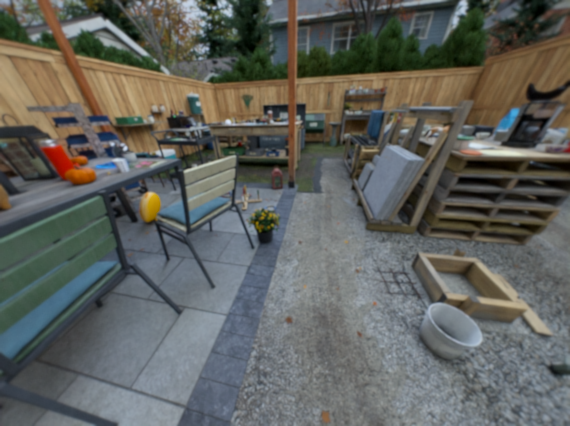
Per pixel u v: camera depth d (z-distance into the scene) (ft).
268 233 5.238
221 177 3.688
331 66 19.325
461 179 5.200
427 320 2.935
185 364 2.921
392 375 2.722
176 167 5.114
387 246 5.206
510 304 3.142
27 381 2.796
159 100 13.243
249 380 2.734
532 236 4.879
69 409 2.016
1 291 1.482
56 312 2.113
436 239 5.414
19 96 7.102
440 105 16.864
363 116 16.837
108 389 2.684
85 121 5.597
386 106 17.707
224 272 4.552
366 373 2.751
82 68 8.890
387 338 3.160
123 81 10.761
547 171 4.241
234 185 4.223
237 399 2.556
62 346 3.205
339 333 3.247
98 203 2.096
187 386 2.687
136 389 2.675
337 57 19.133
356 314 3.533
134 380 2.768
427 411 2.397
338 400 2.510
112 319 3.599
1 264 1.437
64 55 8.139
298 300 3.833
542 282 4.016
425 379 2.675
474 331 2.750
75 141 5.722
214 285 4.168
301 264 4.702
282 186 9.086
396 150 5.564
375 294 3.899
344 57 18.837
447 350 2.747
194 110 15.621
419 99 16.939
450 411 2.391
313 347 3.070
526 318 3.329
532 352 2.928
